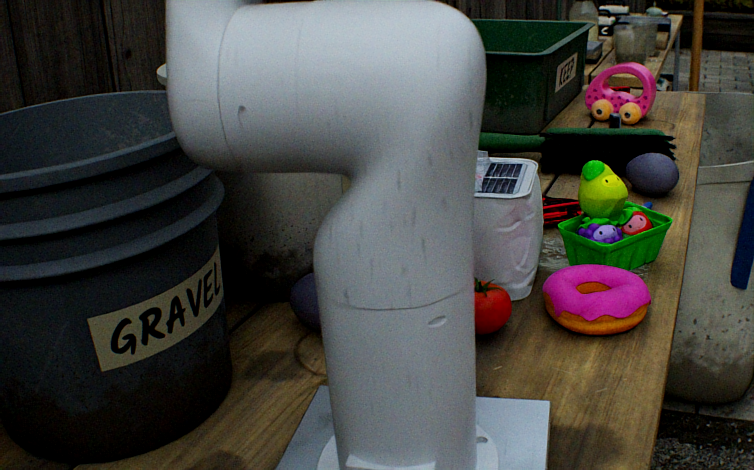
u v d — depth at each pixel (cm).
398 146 36.7
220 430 57.9
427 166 37.2
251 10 38.7
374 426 43.8
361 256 39.5
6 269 45.7
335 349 43.3
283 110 36.9
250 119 37.4
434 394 43.2
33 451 54.1
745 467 160.6
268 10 38.4
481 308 67.1
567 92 148.0
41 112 63.3
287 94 36.6
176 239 52.2
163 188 49.7
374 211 38.3
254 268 76.2
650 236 79.2
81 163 44.6
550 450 54.1
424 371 42.3
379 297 40.2
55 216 45.2
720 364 174.3
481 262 74.2
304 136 37.5
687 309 171.2
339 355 43.2
